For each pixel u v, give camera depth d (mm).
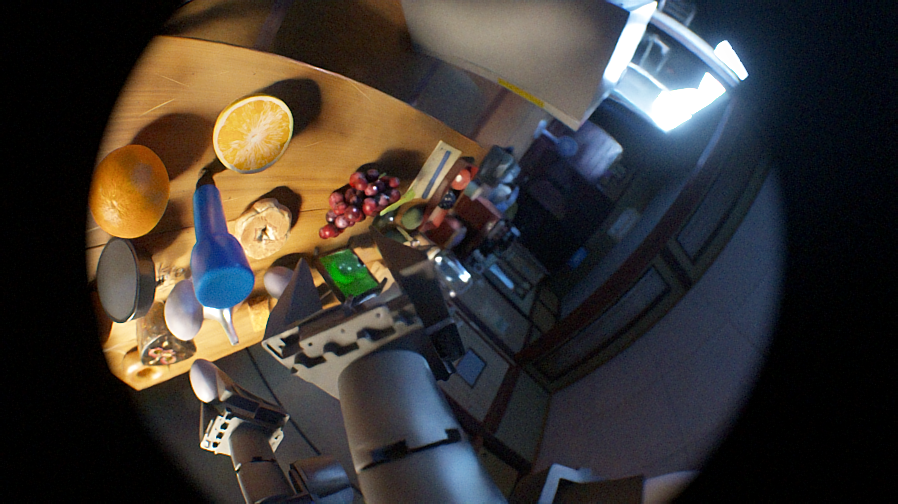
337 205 287
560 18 317
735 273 638
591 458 782
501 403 1511
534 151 3476
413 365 105
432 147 430
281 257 325
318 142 240
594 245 3705
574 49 370
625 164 3075
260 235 237
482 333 2141
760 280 394
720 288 738
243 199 204
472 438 1195
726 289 675
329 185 308
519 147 3137
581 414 1255
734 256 698
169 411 332
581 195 3228
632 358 1261
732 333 475
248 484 77
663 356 953
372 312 100
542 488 50
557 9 298
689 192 997
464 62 716
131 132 51
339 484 135
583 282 3738
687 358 728
